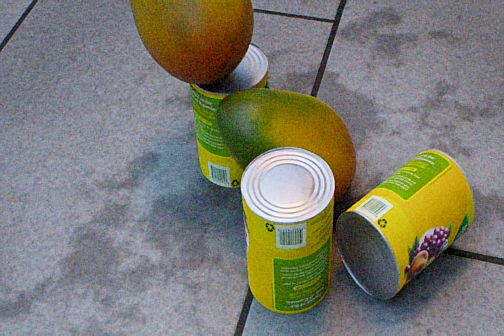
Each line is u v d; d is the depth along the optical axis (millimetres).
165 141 726
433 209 569
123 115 751
